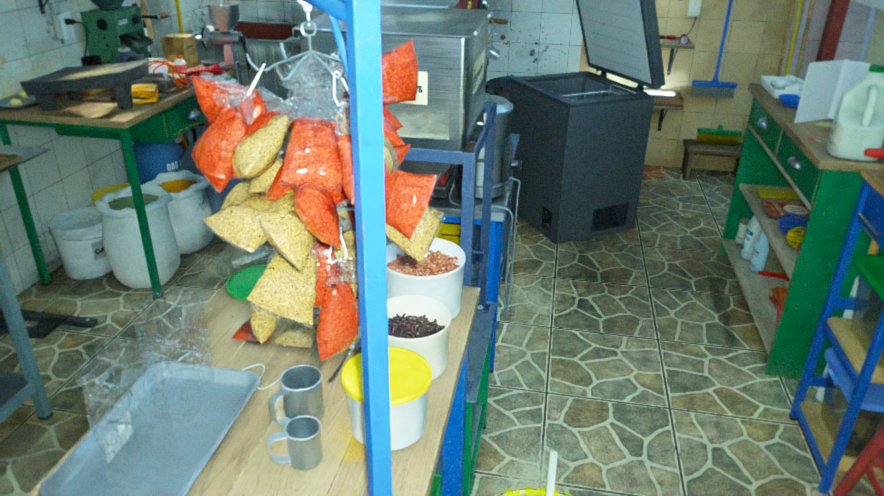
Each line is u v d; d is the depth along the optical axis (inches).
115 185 143.15
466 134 60.19
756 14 167.71
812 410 93.56
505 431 93.86
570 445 91.62
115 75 106.18
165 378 50.17
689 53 174.55
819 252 95.54
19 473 85.90
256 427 45.75
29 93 109.58
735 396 101.18
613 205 146.24
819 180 91.66
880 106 87.35
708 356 110.02
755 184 133.78
